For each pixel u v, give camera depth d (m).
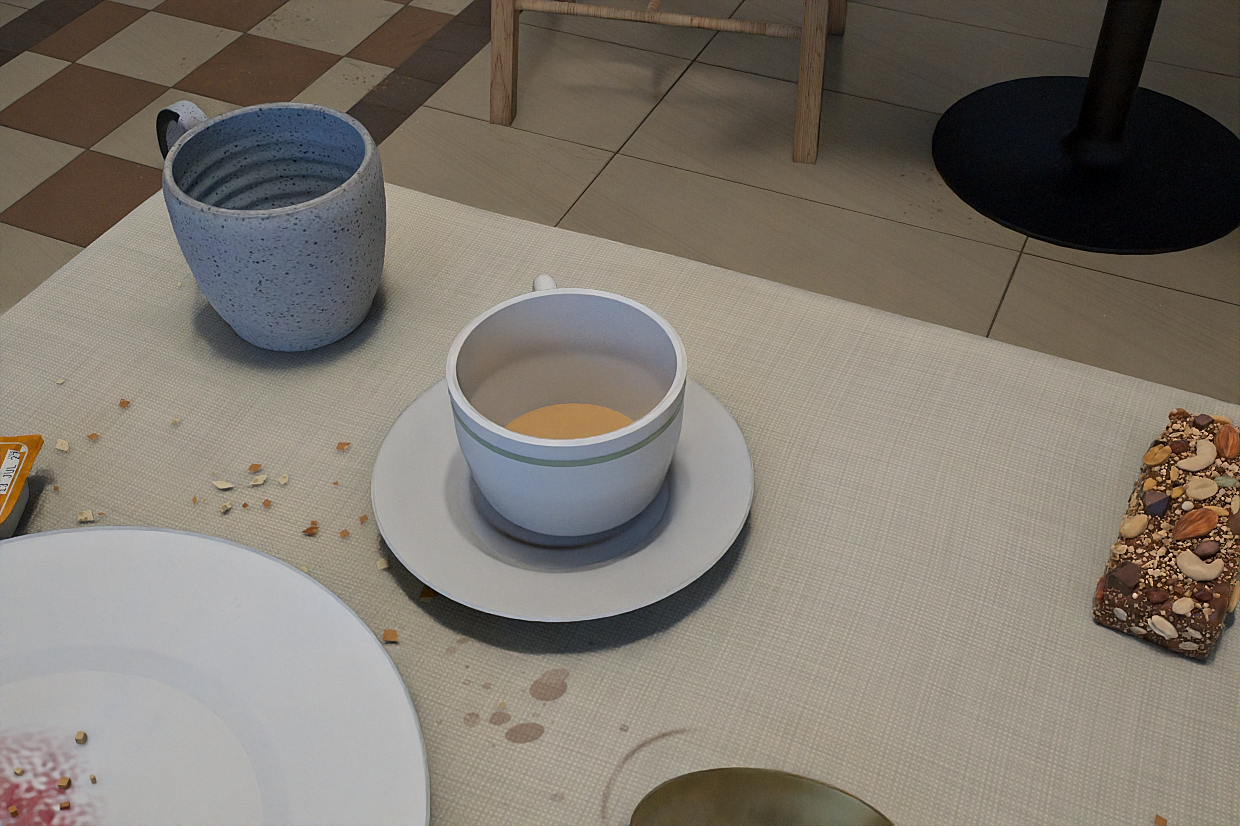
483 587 0.486
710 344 0.604
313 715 0.447
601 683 0.474
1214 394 1.689
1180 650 0.479
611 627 0.491
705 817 0.424
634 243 1.923
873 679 0.474
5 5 2.456
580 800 0.441
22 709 0.458
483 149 2.102
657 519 0.519
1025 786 0.443
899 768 0.448
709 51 2.320
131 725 0.453
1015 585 0.504
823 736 0.458
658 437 0.477
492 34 2.047
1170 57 2.298
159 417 0.573
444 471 0.533
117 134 2.139
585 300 0.520
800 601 0.499
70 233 1.948
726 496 0.517
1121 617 0.483
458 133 2.136
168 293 0.633
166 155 0.619
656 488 0.504
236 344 0.607
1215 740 0.456
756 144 2.109
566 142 2.115
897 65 2.282
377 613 0.496
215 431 0.566
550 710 0.466
